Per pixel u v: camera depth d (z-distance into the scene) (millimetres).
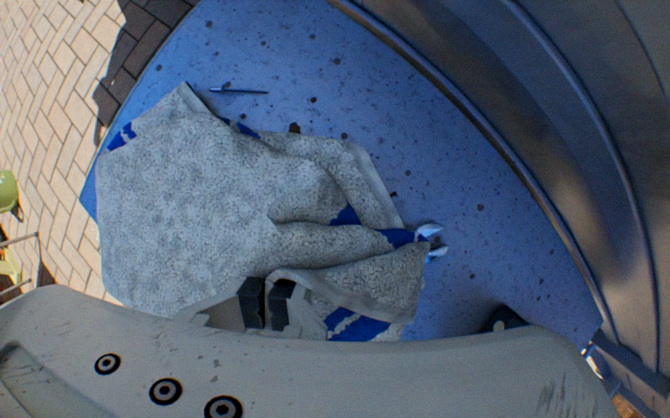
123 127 137
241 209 135
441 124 150
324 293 105
